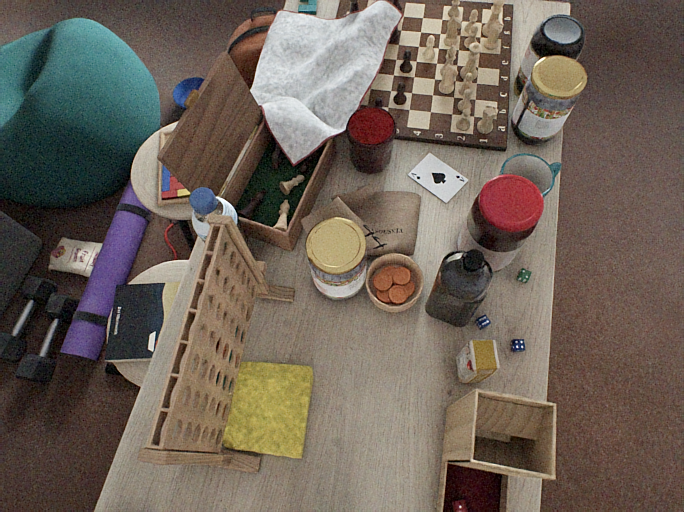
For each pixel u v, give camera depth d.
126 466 0.704
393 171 0.881
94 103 1.480
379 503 0.668
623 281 1.547
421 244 0.821
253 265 0.678
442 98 0.925
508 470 0.502
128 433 0.722
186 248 1.675
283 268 0.816
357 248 0.672
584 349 1.468
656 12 1.997
